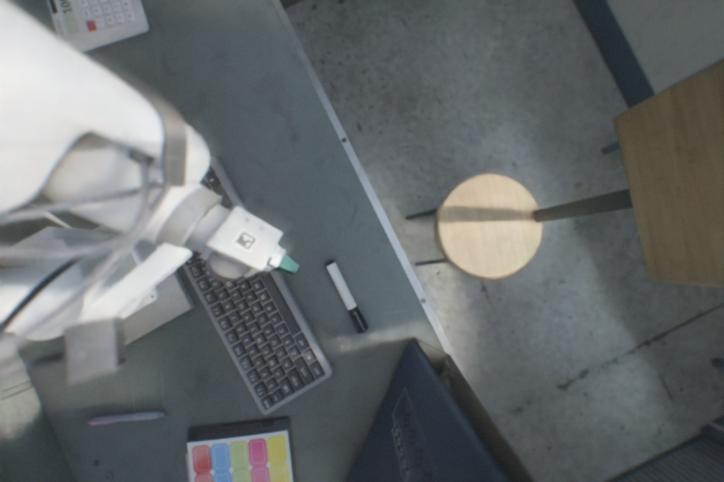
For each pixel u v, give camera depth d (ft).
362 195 1.164
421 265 3.282
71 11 1.122
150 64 1.178
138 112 0.465
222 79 1.176
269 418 1.134
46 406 1.139
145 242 1.124
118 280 0.994
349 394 1.142
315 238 1.159
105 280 0.946
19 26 0.323
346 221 1.161
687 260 1.042
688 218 1.013
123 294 0.552
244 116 1.172
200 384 1.142
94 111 0.401
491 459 0.506
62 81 0.356
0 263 0.876
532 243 1.975
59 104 0.360
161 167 0.583
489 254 1.972
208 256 0.760
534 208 1.981
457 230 1.977
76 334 0.473
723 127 0.871
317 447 1.136
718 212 0.924
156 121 0.504
